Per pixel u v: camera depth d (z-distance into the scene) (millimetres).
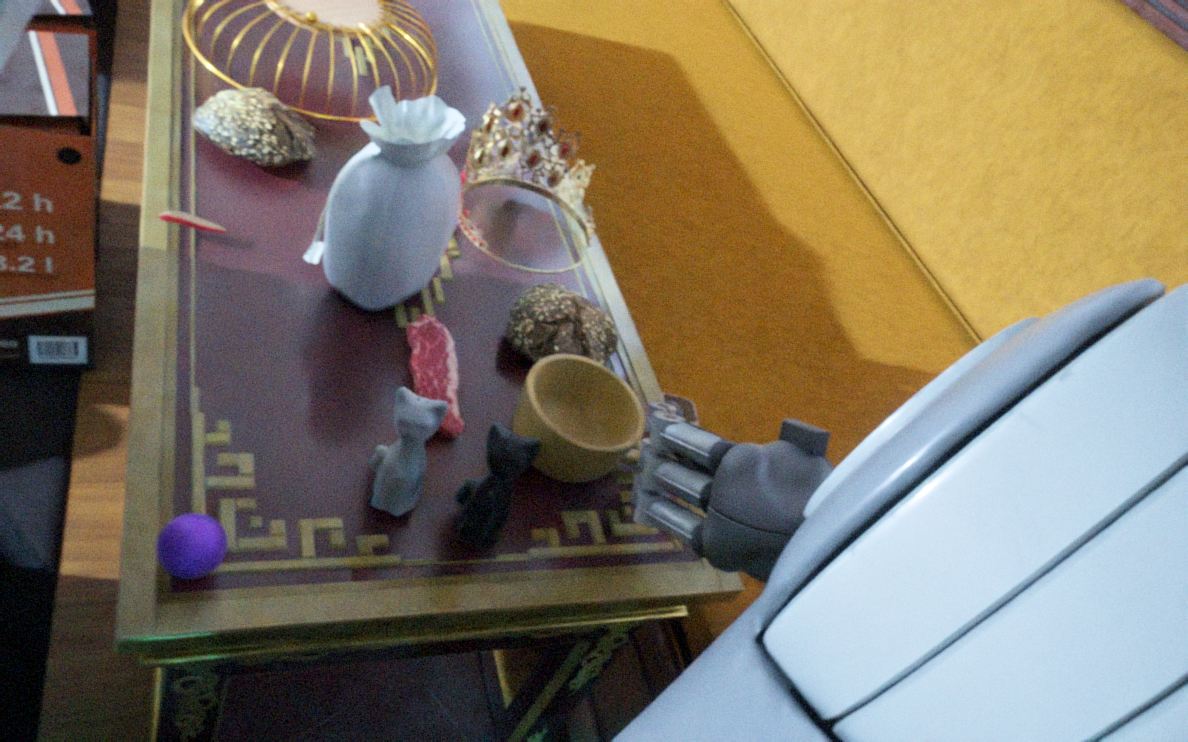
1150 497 123
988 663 127
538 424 735
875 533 136
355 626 646
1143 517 121
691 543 637
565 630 826
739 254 1459
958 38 1573
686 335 1262
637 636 1063
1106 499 123
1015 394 135
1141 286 148
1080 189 1354
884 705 141
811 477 599
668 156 1606
